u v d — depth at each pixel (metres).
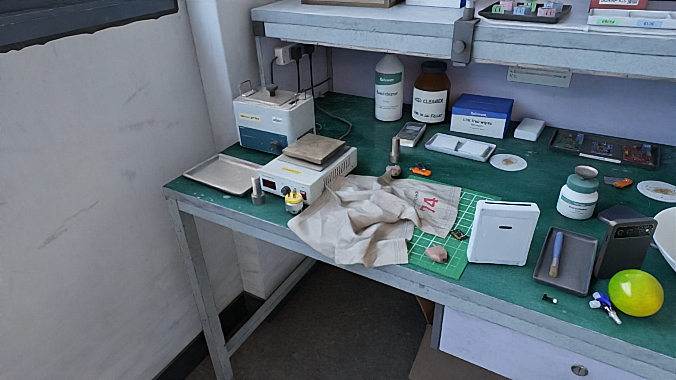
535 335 0.736
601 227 0.890
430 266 0.805
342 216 0.947
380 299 1.827
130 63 1.086
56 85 0.950
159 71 1.164
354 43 1.103
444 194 1.004
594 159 1.128
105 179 1.103
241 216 0.984
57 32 0.929
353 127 1.350
